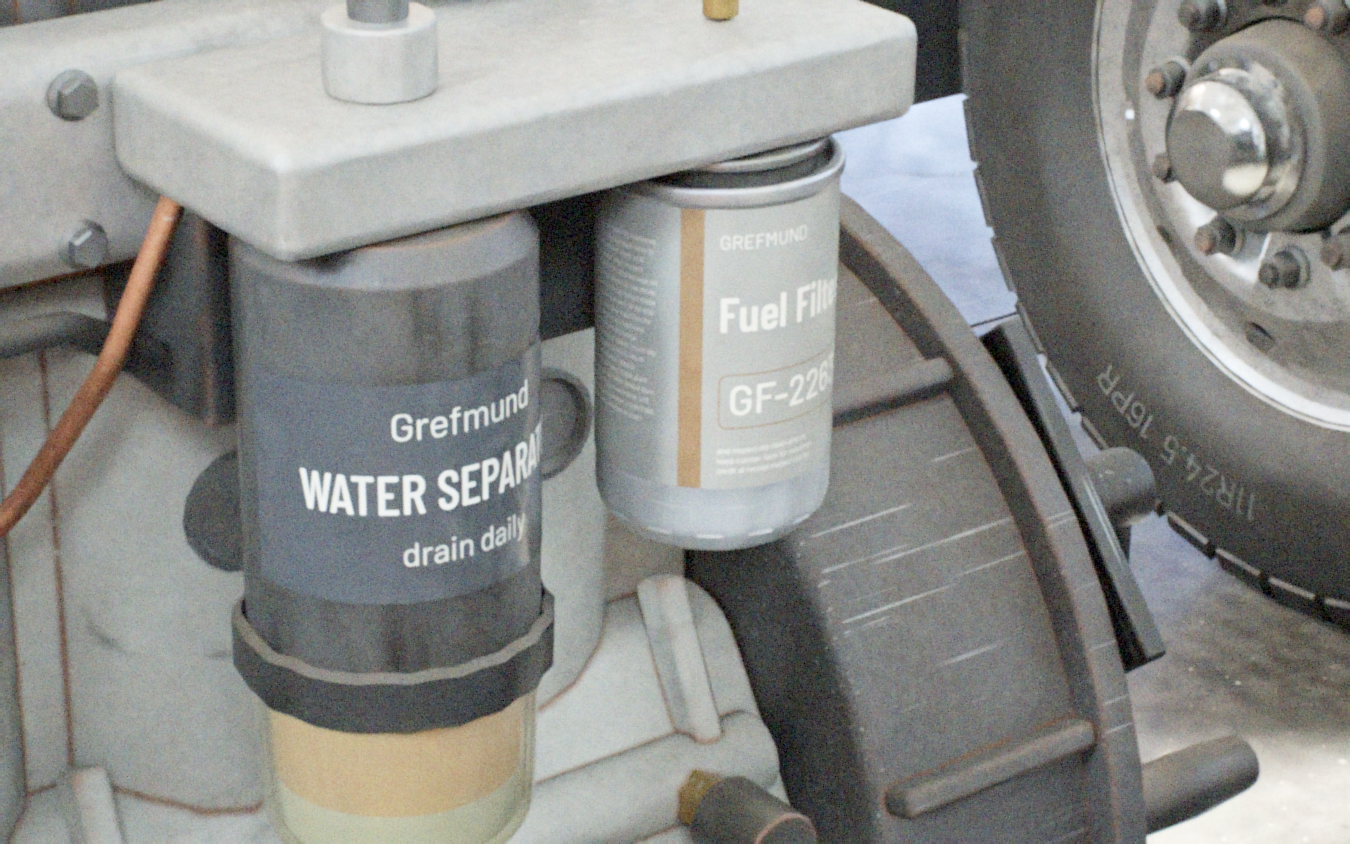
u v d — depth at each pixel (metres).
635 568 1.232
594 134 0.903
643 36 0.945
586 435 1.143
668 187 0.947
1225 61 3.026
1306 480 3.206
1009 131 3.443
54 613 1.072
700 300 0.960
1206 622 3.276
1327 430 3.196
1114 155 3.374
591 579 1.187
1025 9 3.378
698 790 1.181
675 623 1.197
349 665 0.920
